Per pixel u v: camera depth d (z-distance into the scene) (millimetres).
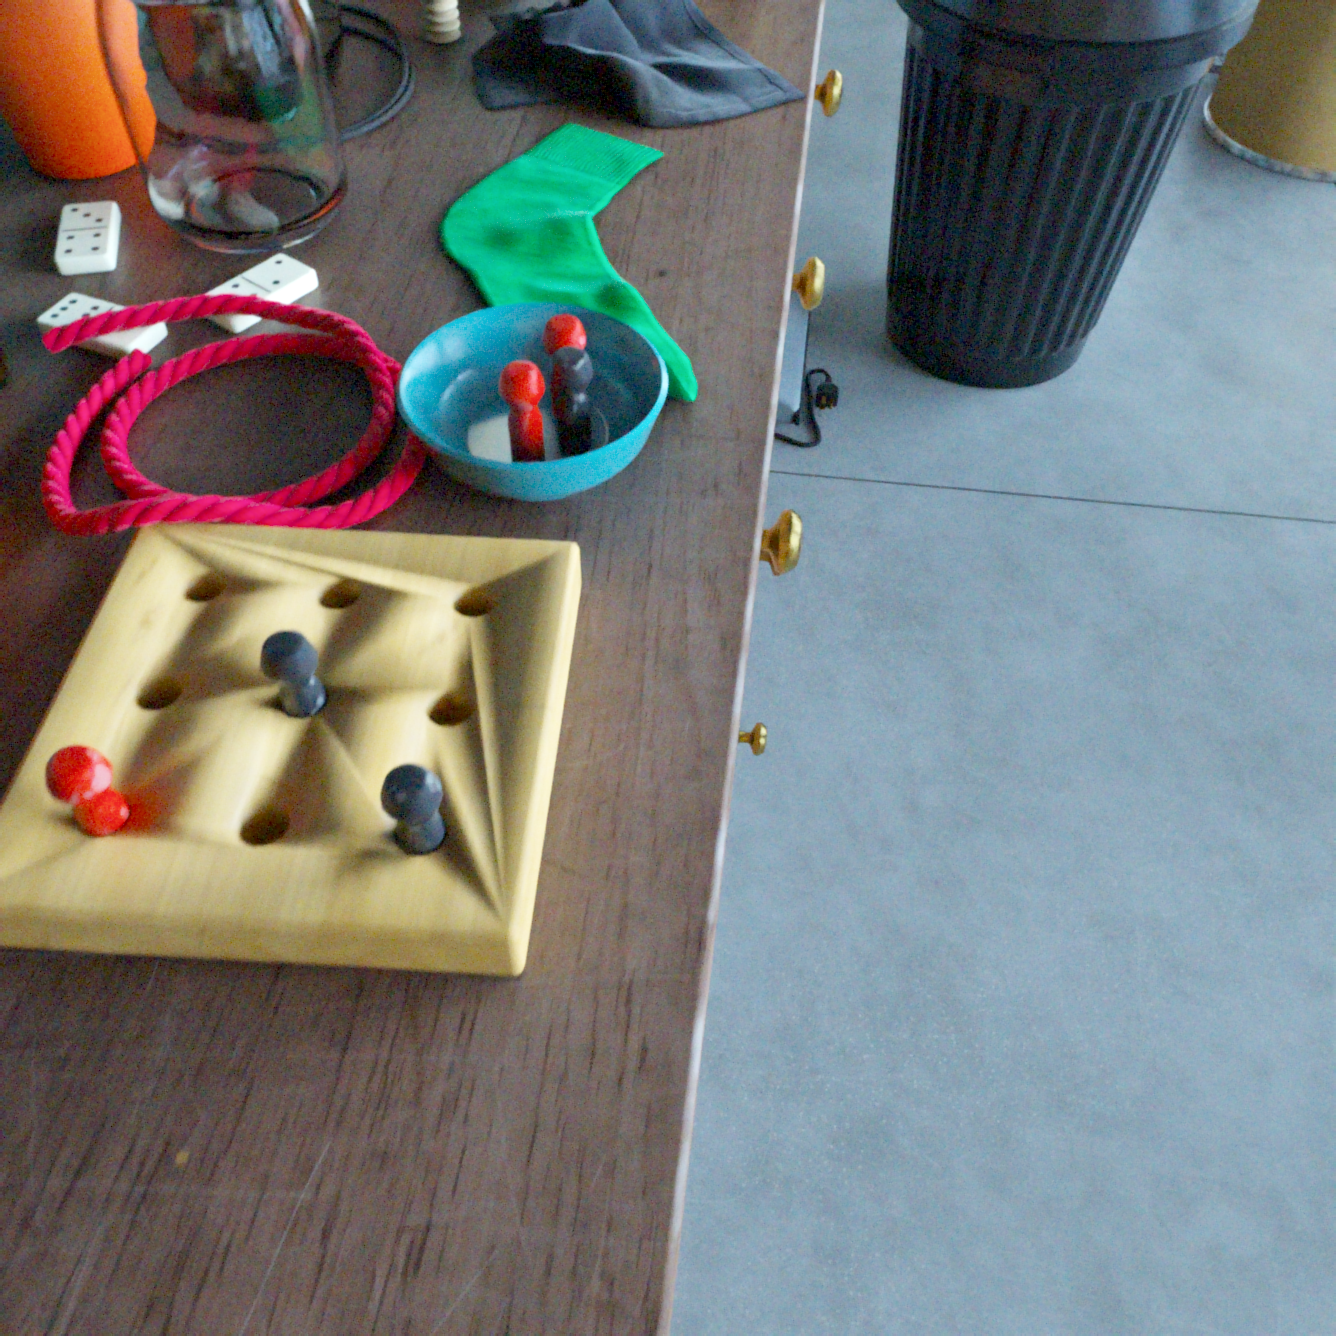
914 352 1915
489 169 608
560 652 377
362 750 350
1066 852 1357
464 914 317
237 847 329
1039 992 1249
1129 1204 1118
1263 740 1460
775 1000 1240
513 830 333
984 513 1713
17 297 531
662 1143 301
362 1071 312
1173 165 2344
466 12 725
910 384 1902
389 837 331
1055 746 1451
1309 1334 1053
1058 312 1780
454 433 462
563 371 427
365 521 444
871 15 2771
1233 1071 1199
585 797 367
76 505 447
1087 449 1804
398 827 325
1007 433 1827
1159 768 1432
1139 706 1492
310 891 321
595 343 477
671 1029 320
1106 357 1951
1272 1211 1116
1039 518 1707
